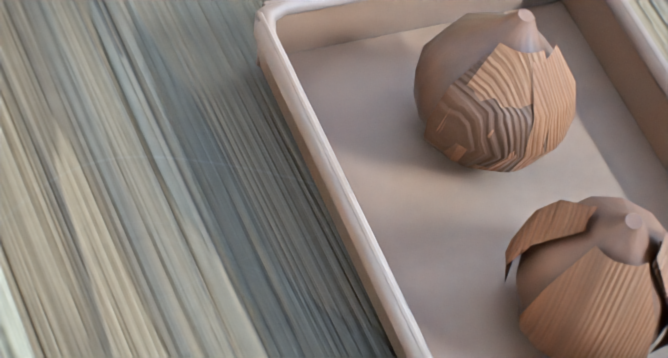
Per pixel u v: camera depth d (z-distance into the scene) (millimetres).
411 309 381
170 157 399
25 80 405
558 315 360
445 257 392
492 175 410
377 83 421
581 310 357
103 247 380
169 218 388
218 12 432
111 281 375
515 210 404
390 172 404
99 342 364
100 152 396
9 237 376
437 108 391
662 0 467
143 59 417
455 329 380
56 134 397
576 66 439
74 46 415
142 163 397
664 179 420
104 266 377
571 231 361
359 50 427
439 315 381
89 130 400
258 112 413
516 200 406
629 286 354
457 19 441
